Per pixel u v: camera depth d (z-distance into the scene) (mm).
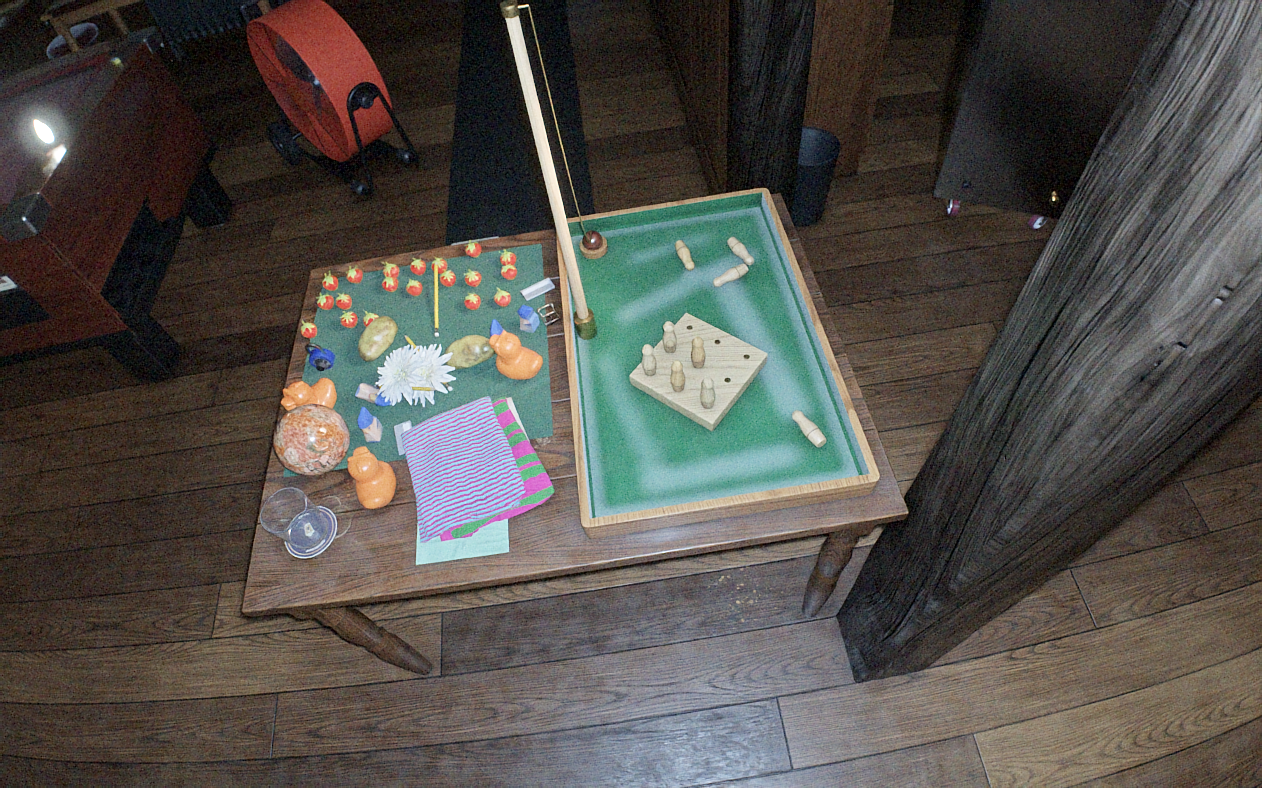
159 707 1624
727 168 2083
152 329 2218
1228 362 483
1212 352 466
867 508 1042
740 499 1013
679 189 2638
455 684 1618
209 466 2069
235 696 1633
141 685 1661
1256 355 481
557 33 3491
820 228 2434
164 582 1840
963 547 869
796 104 1751
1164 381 492
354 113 2494
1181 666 1448
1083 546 848
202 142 2568
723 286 1322
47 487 2078
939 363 2038
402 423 1215
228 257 2677
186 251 2737
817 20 2052
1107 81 1797
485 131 3002
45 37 3685
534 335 1316
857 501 1051
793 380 1175
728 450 1105
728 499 1015
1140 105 450
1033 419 664
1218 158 390
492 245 1486
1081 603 1574
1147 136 450
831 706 1509
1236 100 364
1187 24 388
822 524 1034
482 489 1096
